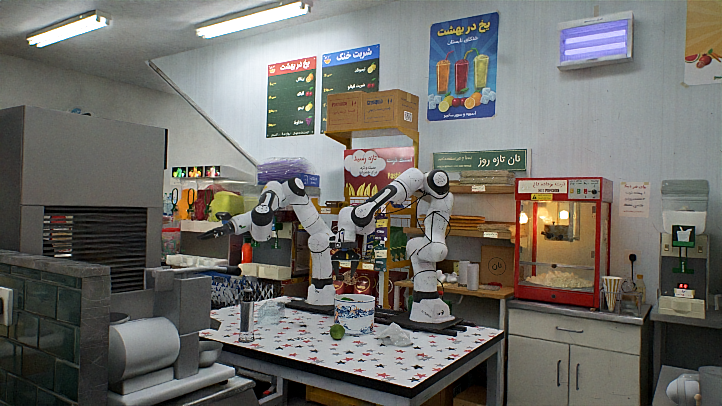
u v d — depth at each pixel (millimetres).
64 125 1495
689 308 2313
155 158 1745
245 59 4699
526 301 2772
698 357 2701
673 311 2352
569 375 2572
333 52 4116
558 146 3123
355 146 3979
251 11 4029
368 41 3932
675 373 1415
